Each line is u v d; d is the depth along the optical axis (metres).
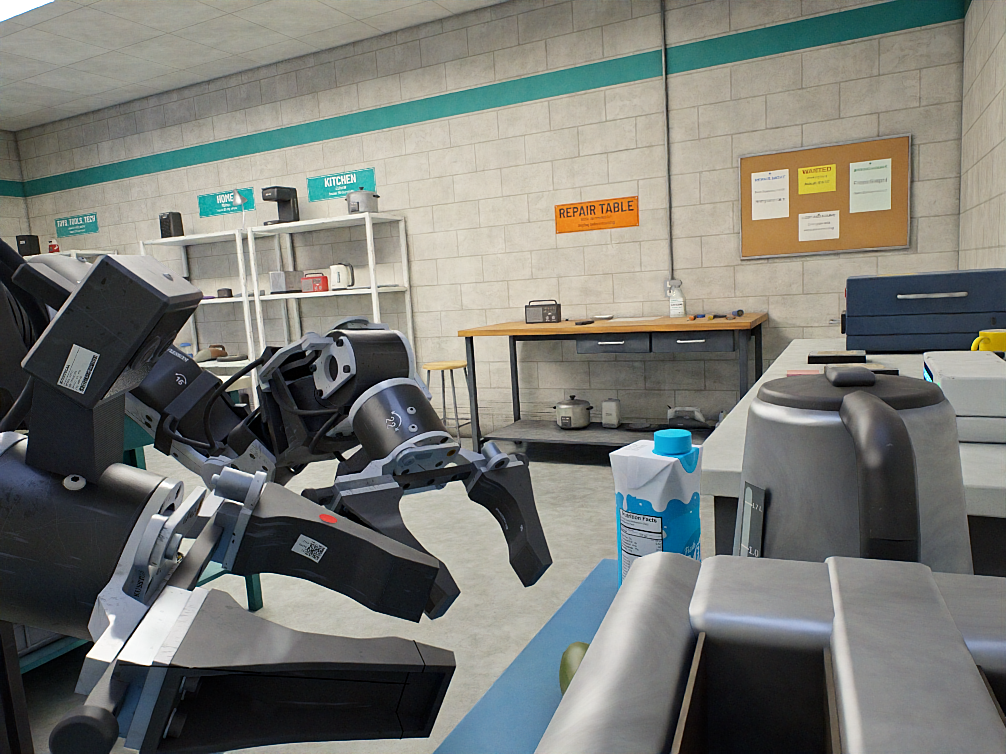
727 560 0.237
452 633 2.436
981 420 1.049
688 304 4.634
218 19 4.868
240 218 6.267
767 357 4.465
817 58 4.094
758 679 0.197
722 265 4.502
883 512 0.327
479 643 2.356
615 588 0.643
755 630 0.197
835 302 4.244
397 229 5.552
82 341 0.206
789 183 4.242
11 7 4.329
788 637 0.193
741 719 0.200
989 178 2.988
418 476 0.465
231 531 0.275
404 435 0.462
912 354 2.068
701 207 4.506
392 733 0.215
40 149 7.362
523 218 5.062
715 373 4.624
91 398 0.209
